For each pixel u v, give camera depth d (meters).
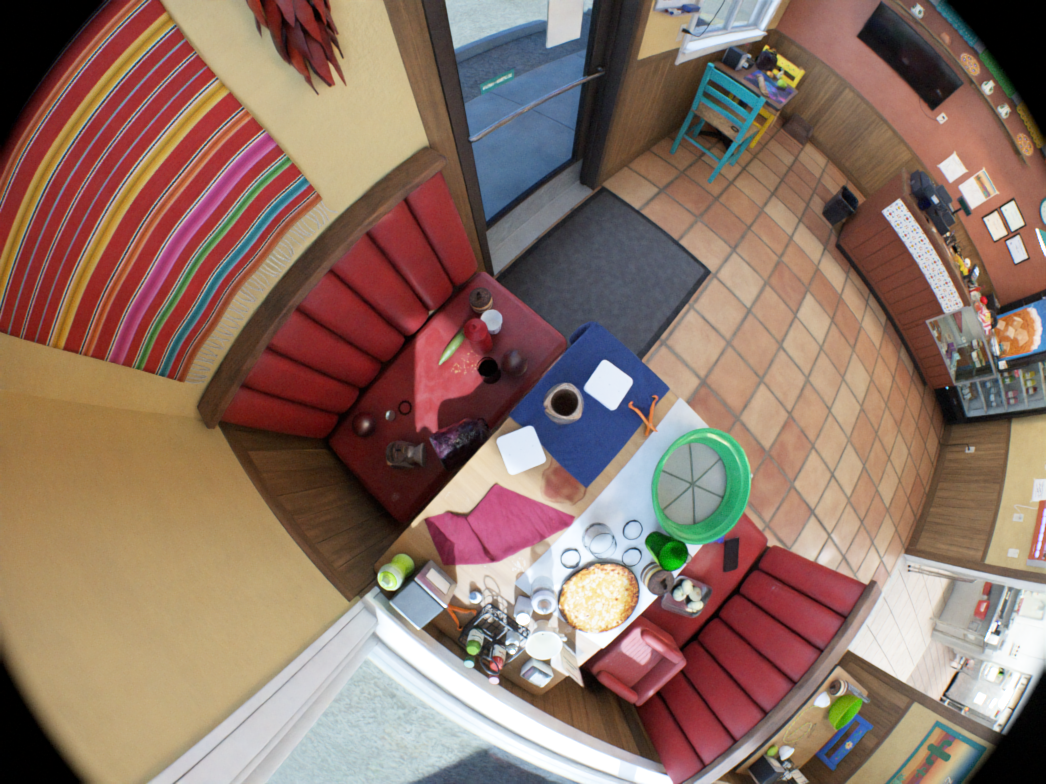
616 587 0.863
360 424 1.125
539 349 1.248
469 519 0.886
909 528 1.531
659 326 1.723
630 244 1.781
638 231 1.792
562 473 0.912
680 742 0.687
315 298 0.736
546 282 1.754
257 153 0.379
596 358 0.946
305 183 0.527
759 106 1.056
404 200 0.758
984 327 0.783
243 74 0.229
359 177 0.651
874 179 1.640
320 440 1.306
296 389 0.878
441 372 1.242
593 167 1.641
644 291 1.746
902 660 1.315
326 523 0.896
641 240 1.784
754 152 1.918
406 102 0.554
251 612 0.425
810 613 0.720
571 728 0.744
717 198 1.845
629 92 1.120
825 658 0.541
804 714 0.752
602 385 0.916
